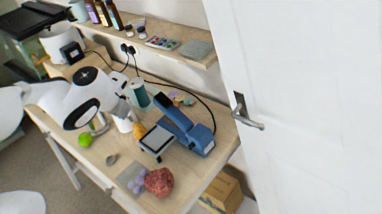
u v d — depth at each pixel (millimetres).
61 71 1748
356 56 733
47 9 2153
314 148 973
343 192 992
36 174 2342
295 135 1002
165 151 1274
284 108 978
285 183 1166
